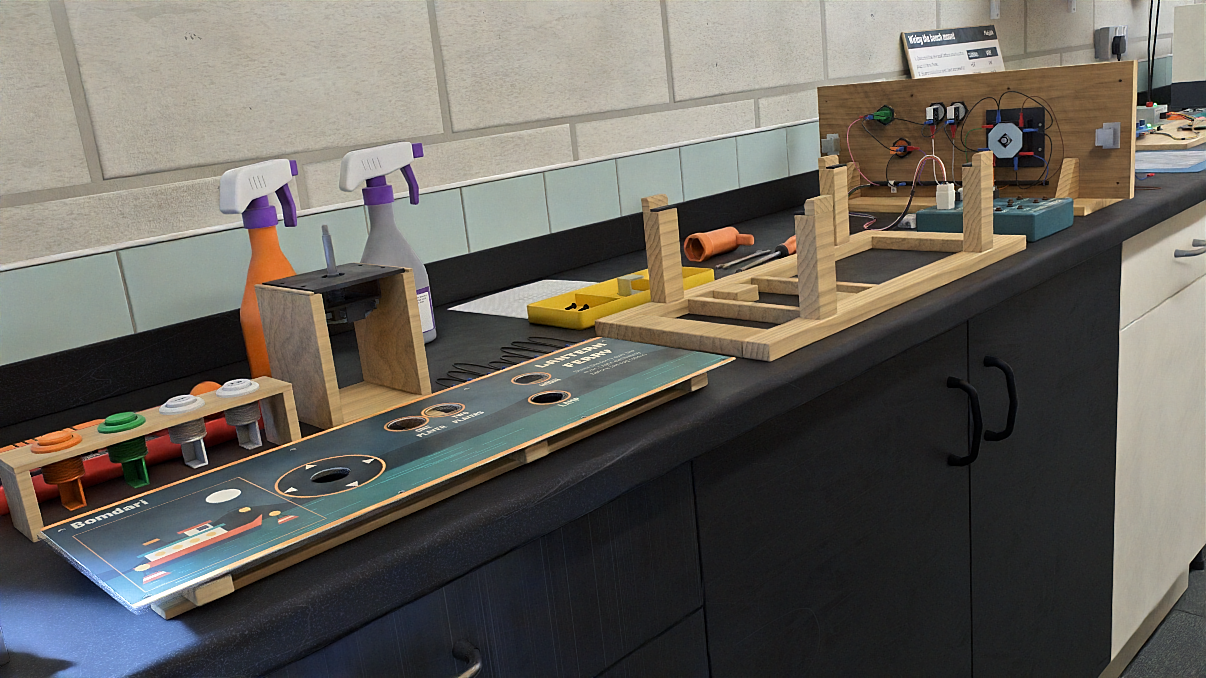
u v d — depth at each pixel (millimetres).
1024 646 1406
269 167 997
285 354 893
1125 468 1627
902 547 1122
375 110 1255
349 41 1220
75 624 574
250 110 1142
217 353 1131
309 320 844
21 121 983
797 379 905
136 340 1068
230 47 1119
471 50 1346
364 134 1248
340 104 1221
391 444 753
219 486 705
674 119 1643
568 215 1490
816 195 1926
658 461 783
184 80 1087
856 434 1026
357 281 868
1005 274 1191
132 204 1064
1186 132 2307
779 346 939
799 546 974
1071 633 1533
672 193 1646
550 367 912
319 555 629
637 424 804
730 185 1749
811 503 981
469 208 1362
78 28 1009
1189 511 1916
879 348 1001
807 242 975
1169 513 1826
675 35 1621
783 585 962
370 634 636
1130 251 1535
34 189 998
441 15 1307
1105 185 1521
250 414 810
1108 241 1410
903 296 1091
